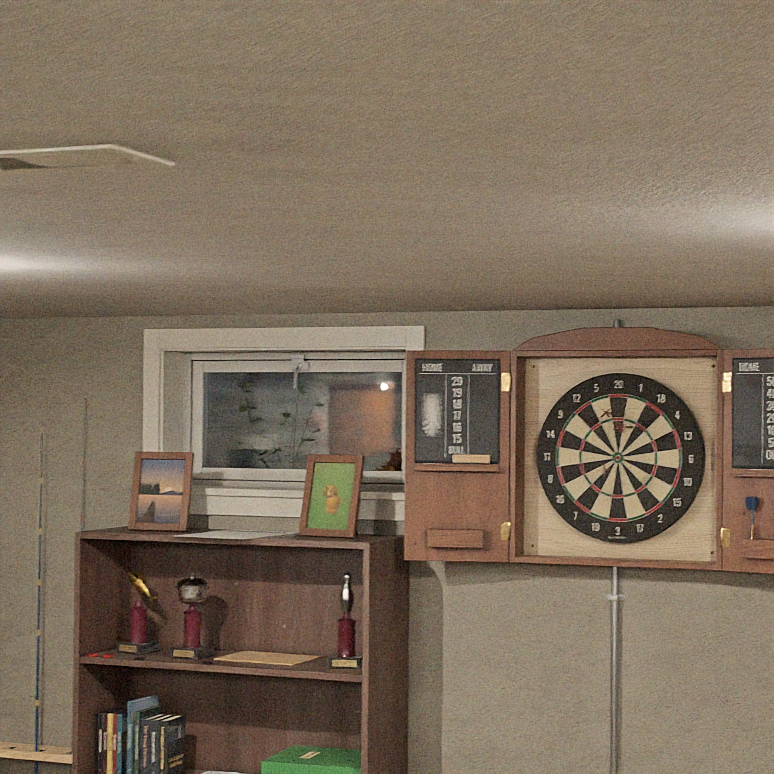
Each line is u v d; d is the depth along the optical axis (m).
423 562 4.809
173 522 4.893
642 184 2.197
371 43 1.387
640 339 4.473
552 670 4.669
